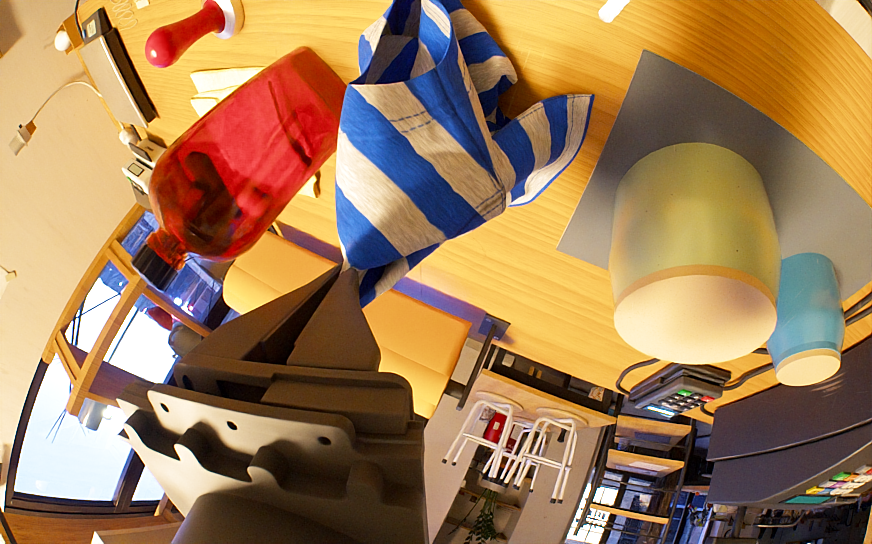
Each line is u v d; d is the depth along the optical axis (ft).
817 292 0.451
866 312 0.444
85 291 1.961
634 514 3.810
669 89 0.474
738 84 0.390
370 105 0.416
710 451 1.250
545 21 0.495
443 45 0.554
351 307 0.313
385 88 0.420
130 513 2.682
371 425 0.185
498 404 6.026
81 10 0.709
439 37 0.548
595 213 0.814
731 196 0.429
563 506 10.126
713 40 0.359
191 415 0.167
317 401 0.188
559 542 9.337
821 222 0.436
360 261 0.425
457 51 0.486
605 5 0.414
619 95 0.550
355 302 0.325
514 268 1.200
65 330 1.743
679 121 0.512
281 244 1.679
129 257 2.131
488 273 1.302
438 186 0.462
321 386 0.203
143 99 1.211
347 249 0.434
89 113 1.536
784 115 0.365
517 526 9.752
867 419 0.361
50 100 1.076
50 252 1.533
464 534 10.485
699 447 11.808
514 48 0.569
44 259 1.472
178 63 0.943
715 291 0.419
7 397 0.958
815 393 0.692
